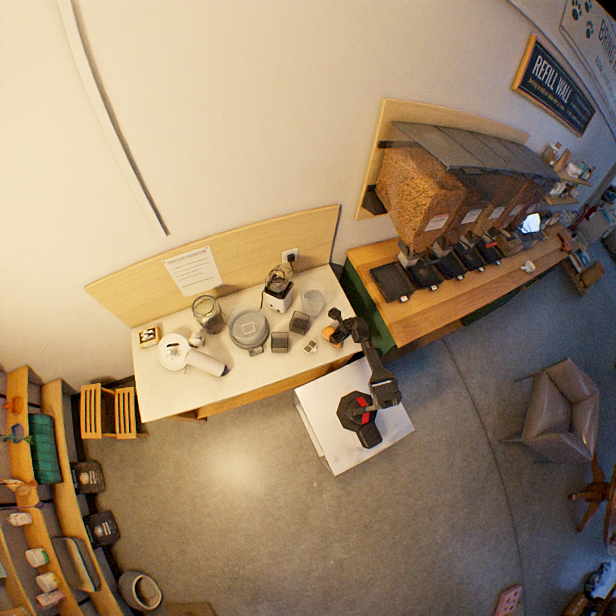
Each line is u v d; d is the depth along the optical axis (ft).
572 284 7.896
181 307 4.062
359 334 2.980
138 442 5.370
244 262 3.691
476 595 2.967
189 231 2.863
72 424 5.085
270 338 3.909
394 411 3.794
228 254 3.407
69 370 4.357
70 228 1.986
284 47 1.323
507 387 5.920
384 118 2.165
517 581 2.766
